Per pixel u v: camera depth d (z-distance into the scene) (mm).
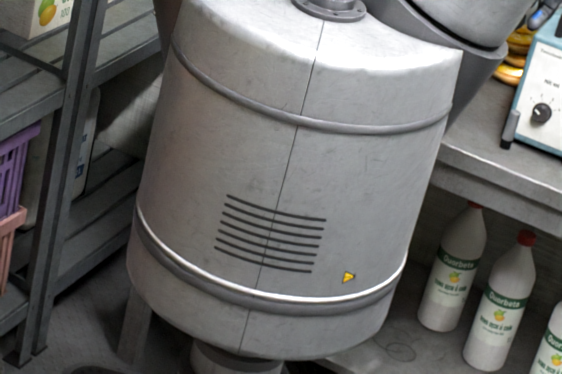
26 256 2820
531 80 2354
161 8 1732
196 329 1727
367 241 1681
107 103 3280
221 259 1682
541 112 2343
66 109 2527
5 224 2554
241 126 1619
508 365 2674
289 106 1590
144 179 1791
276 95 1590
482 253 2924
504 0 1640
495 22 1657
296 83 1578
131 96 3243
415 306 2807
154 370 2817
